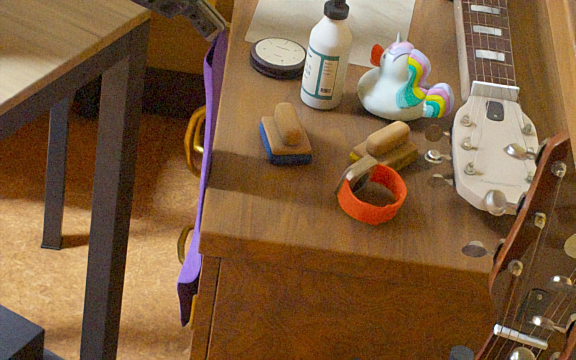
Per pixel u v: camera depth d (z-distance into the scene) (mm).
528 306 1227
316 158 1632
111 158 1976
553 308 1230
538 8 1962
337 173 1616
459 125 1632
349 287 1552
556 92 1806
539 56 1867
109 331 2150
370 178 1592
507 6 1954
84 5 1857
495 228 1578
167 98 3026
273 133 1625
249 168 1600
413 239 1544
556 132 1738
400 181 1581
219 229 1513
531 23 1928
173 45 2961
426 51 1838
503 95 1660
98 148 1981
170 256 2706
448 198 1608
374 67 1791
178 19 2928
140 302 2599
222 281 1555
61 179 2590
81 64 1790
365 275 1529
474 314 1564
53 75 1741
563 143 1173
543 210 1195
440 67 1814
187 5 1480
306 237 1523
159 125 3017
